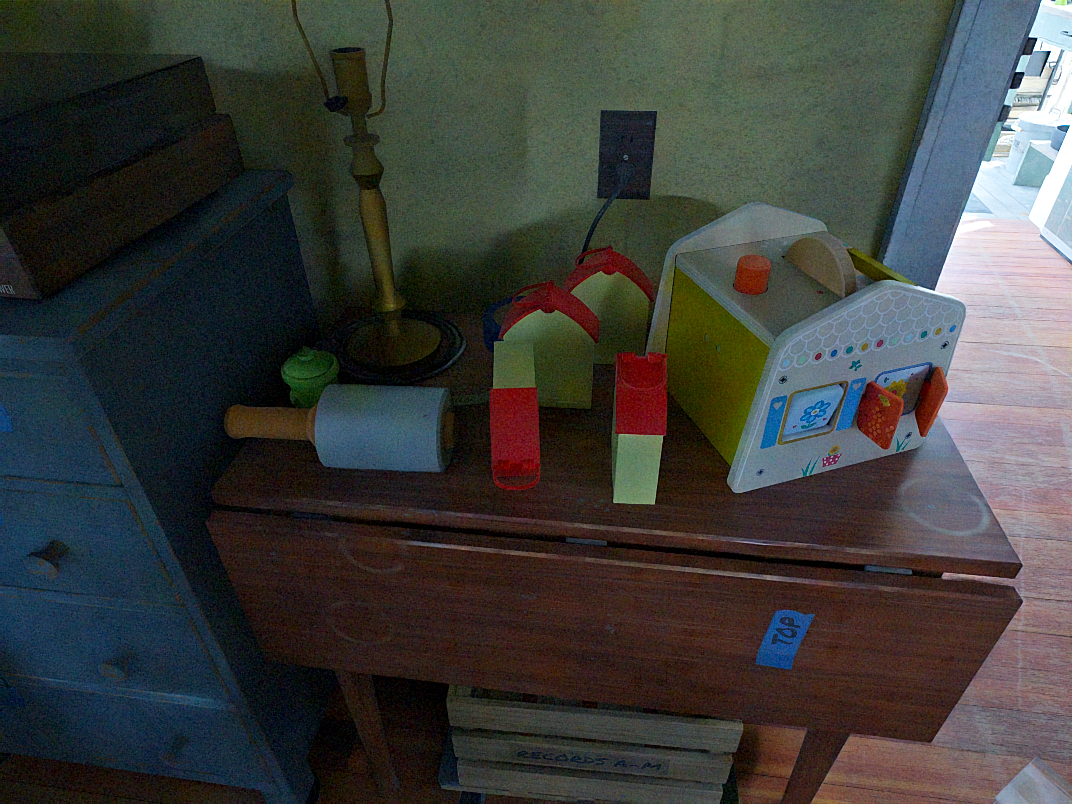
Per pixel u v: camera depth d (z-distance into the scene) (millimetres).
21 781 1188
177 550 750
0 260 568
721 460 721
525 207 970
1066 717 1249
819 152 872
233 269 821
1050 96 3916
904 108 829
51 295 625
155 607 812
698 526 646
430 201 984
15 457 683
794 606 643
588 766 957
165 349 708
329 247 1052
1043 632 1393
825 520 650
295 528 684
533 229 988
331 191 996
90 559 772
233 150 832
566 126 896
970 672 664
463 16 837
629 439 624
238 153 842
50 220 588
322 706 1179
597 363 875
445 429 685
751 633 675
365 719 991
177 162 737
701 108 861
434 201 984
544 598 688
